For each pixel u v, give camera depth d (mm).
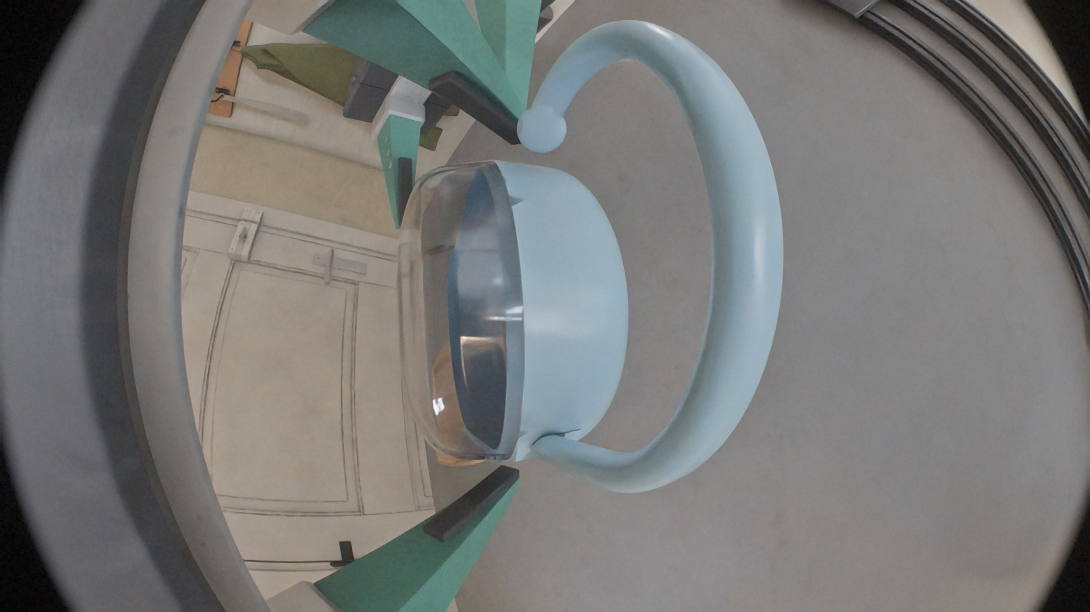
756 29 270
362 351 885
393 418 856
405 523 726
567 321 58
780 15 244
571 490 391
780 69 253
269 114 841
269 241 802
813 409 217
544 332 56
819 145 228
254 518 484
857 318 200
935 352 145
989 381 102
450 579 52
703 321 306
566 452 53
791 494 214
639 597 290
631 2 437
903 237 172
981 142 97
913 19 115
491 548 493
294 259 845
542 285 56
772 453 236
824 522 186
